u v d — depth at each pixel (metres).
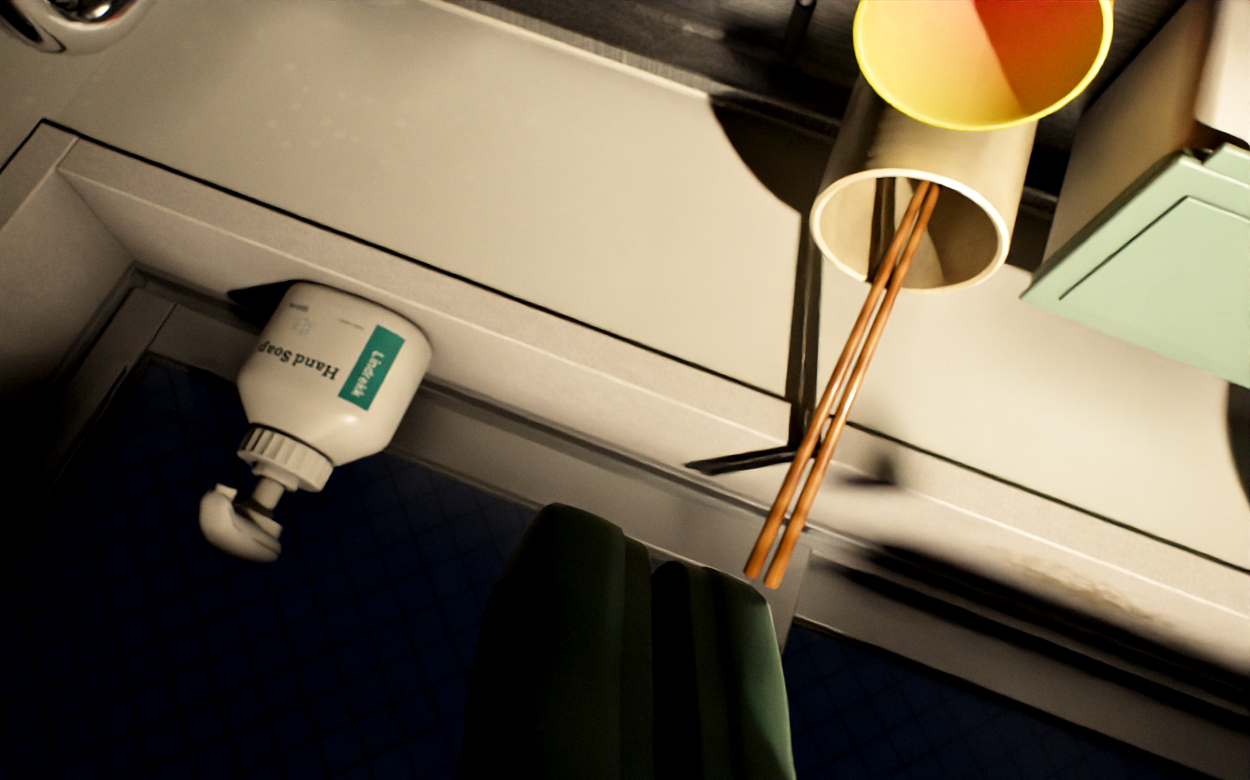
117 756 0.427
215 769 0.428
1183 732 0.493
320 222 0.437
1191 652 0.454
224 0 0.487
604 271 0.439
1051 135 0.461
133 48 0.469
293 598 0.462
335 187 0.446
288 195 0.442
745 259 0.448
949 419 0.423
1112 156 0.377
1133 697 0.498
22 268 0.436
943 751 0.485
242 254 0.443
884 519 0.445
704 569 0.088
